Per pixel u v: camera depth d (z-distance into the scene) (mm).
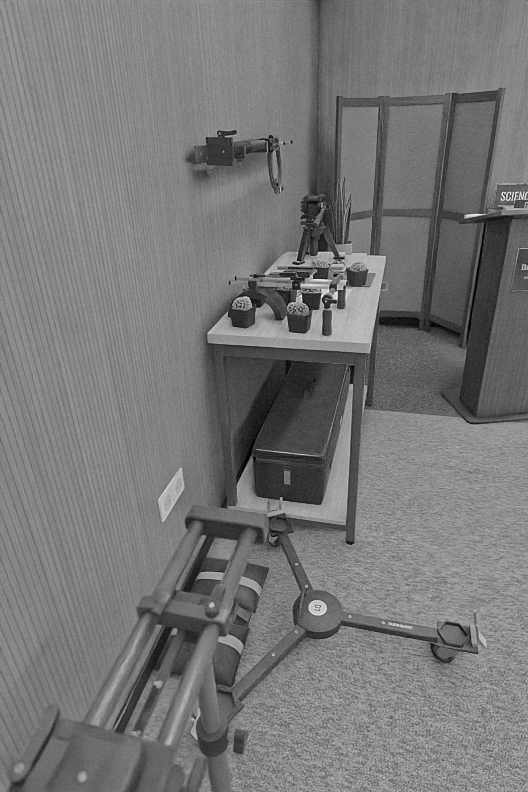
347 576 1862
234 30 1823
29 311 917
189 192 1558
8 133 834
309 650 1605
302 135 3144
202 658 519
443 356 3563
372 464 2466
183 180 1508
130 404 1308
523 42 3137
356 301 1957
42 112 907
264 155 2343
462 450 2545
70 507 1089
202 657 520
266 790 1270
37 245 923
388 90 3419
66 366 1035
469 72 3269
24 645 980
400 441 2635
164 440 1530
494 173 3494
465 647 1452
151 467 1459
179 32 1403
